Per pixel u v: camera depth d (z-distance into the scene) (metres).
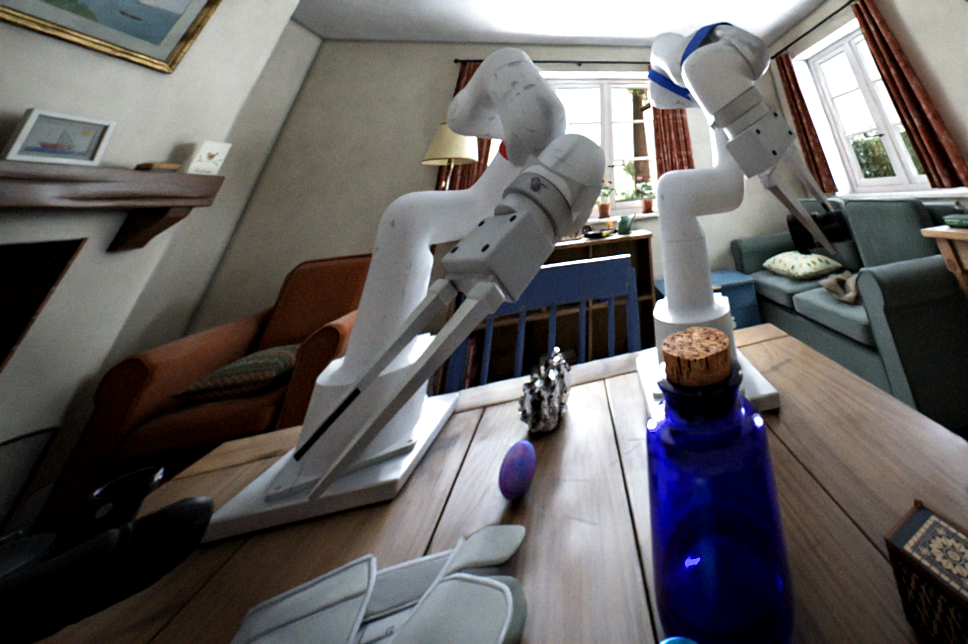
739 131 0.383
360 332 0.407
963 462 0.304
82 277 1.129
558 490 0.316
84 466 1.058
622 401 0.444
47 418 1.062
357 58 2.599
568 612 0.221
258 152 2.102
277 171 2.144
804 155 2.805
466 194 0.557
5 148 0.912
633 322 0.713
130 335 1.511
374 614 0.227
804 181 0.393
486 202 0.558
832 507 0.274
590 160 0.350
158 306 1.612
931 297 1.350
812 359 0.503
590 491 0.311
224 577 0.265
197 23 1.433
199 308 1.784
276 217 2.034
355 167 2.251
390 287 0.431
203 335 1.381
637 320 0.719
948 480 0.288
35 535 0.961
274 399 1.222
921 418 0.363
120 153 1.214
